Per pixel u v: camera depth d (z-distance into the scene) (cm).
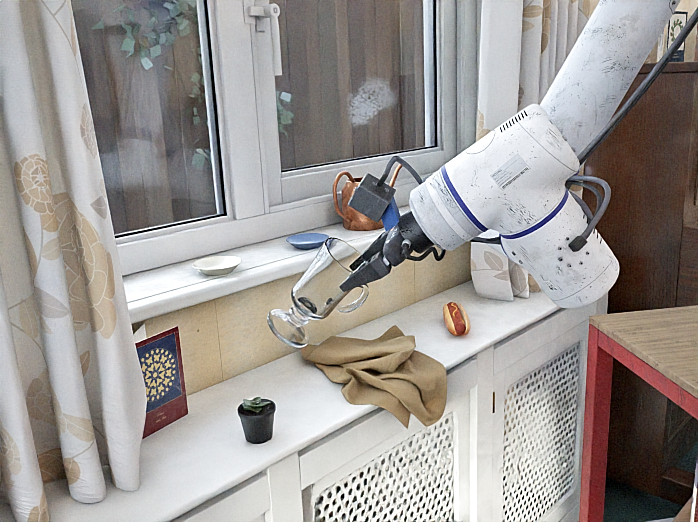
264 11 126.7
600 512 147.2
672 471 185.5
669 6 92.5
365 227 142.5
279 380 116.5
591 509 146.6
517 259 89.4
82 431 82.0
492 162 79.4
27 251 77.8
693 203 170.9
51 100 77.4
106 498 85.1
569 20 152.3
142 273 117.8
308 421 102.1
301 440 96.8
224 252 129.9
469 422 134.9
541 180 79.0
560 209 81.3
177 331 102.3
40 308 78.6
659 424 181.2
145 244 118.0
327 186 150.1
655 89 163.6
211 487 86.5
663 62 89.9
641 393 182.9
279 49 128.1
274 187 139.2
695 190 170.2
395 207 88.0
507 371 139.8
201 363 113.9
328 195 148.1
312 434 98.3
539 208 80.5
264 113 134.5
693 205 171.1
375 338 133.4
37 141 71.7
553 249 82.5
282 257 124.3
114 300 80.3
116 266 82.9
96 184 76.4
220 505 89.4
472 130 182.9
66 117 73.9
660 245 170.8
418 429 122.6
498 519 146.8
